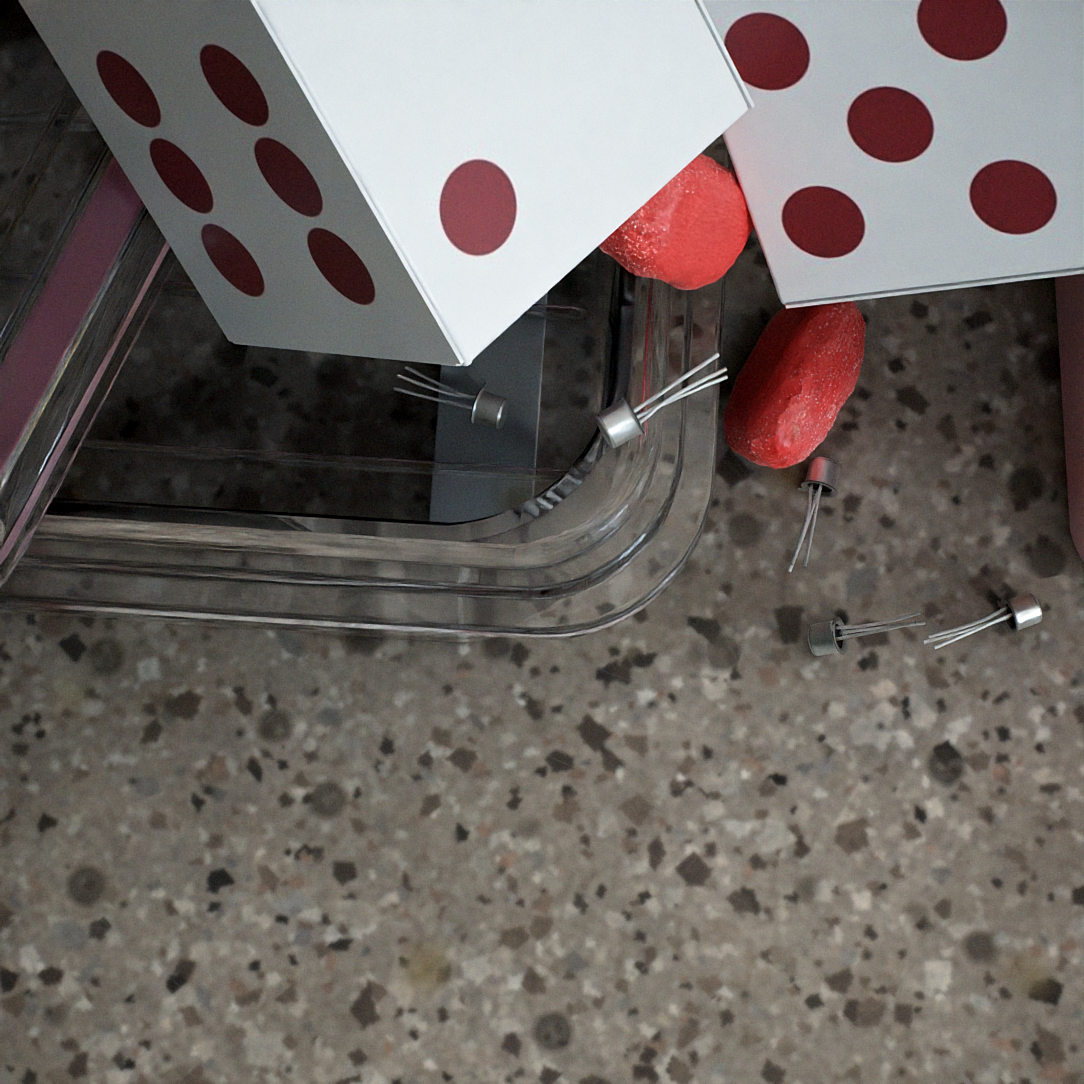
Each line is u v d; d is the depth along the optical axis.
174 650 0.455
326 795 0.449
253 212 0.349
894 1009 0.441
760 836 0.447
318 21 0.322
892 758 0.450
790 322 0.452
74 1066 0.440
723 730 0.451
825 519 0.459
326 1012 0.441
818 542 0.458
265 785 0.450
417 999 0.442
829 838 0.447
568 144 0.343
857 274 0.378
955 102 0.358
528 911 0.445
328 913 0.445
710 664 0.454
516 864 0.446
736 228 0.376
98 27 0.346
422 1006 0.441
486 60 0.335
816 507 0.453
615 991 0.442
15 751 0.451
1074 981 0.441
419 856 0.447
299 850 0.447
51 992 0.443
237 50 0.326
